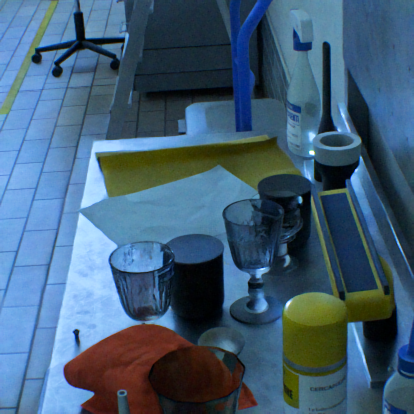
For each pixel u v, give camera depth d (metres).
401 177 1.581
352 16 1.686
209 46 4.505
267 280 1.387
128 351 1.082
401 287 1.347
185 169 1.751
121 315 1.326
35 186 3.822
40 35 5.792
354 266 1.104
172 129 4.280
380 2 1.424
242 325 1.287
